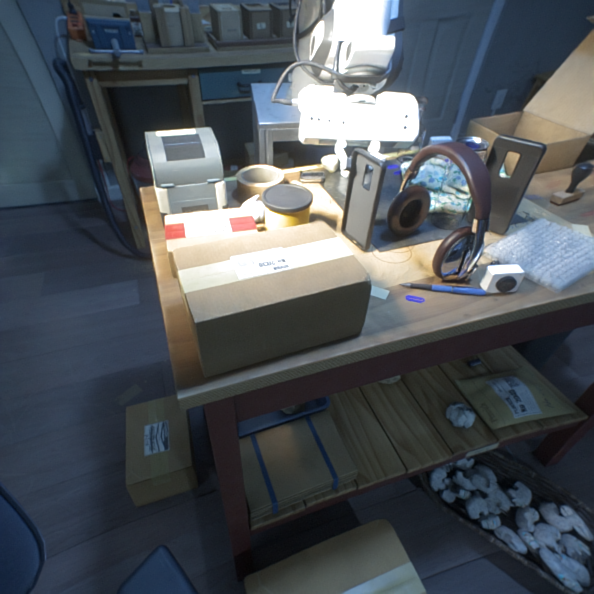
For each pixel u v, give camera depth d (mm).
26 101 2235
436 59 2779
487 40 2807
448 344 735
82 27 1815
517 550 1140
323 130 696
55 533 1216
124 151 2400
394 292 679
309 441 1041
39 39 2095
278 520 985
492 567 1168
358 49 636
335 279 537
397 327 619
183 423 1299
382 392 1213
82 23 1871
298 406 1130
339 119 699
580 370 1662
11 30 2077
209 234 698
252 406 660
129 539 1195
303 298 516
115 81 1747
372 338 601
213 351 517
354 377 706
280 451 1021
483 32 2783
